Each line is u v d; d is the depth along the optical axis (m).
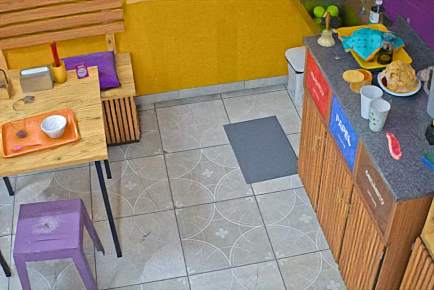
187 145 3.624
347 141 2.429
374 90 2.270
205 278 2.874
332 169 2.681
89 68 2.962
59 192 3.344
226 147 3.601
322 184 2.872
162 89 3.912
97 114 2.674
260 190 3.320
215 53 3.811
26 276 2.539
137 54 3.694
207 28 3.675
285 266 2.915
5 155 2.456
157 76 3.835
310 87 2.831
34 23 3.356
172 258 2.972
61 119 2.579
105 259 2.976
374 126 2.210
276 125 3.739
